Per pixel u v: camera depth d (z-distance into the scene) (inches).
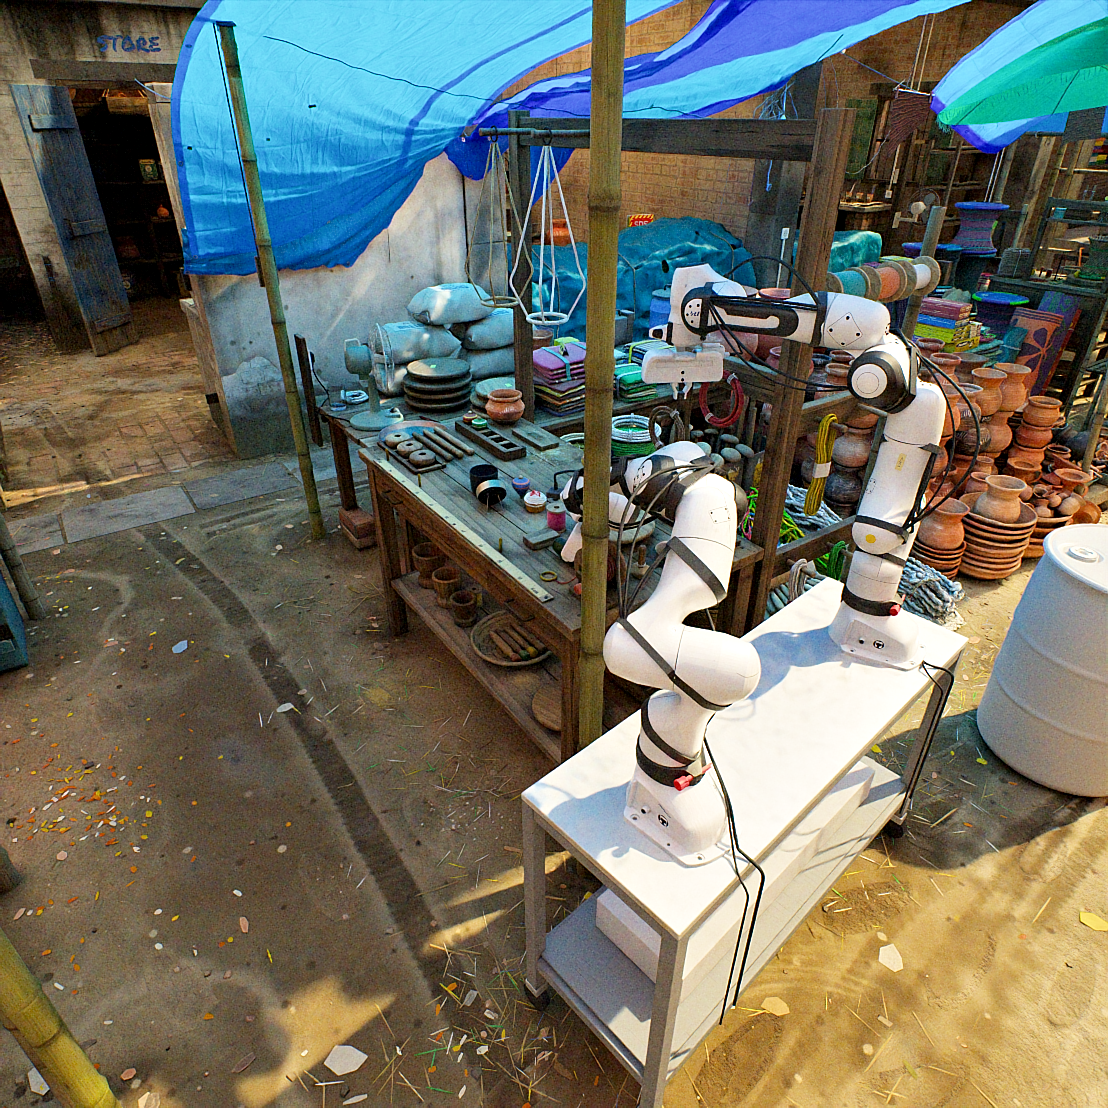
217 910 77.17
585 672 65.93
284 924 75.85
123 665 111.30
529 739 98.40
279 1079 63.69
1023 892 79.27
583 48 295.04
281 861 82.23
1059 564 82.57
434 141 163.78
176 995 69.71
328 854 83.02
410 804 89.02
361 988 70.33
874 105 366.23
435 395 124.82
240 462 176.07
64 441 187.22
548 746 82.94
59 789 90.89
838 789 75.21
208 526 148.78
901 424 59.06
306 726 100.32
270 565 136.04
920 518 59.42
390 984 70.66
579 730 70.63
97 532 146.30
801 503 134.46
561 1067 64.52
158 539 144.18
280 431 179.89
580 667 66.28
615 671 47.65
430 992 70.03
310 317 172.60
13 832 85.45
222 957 72.87
